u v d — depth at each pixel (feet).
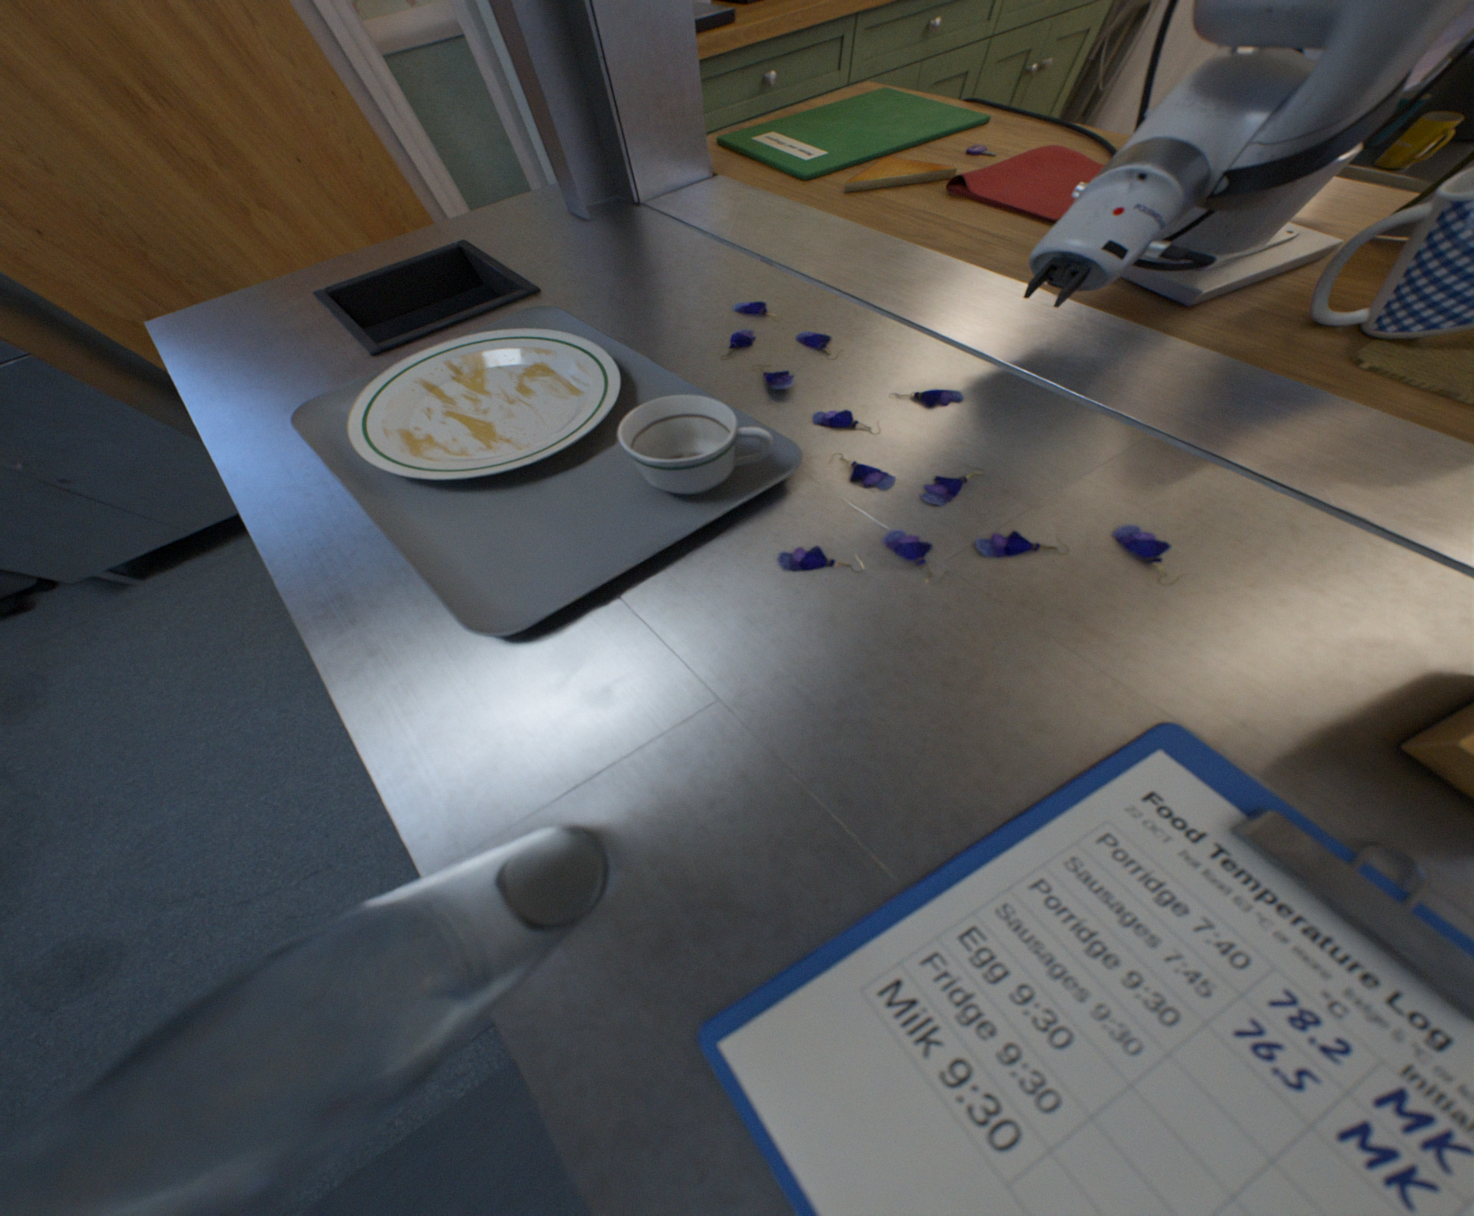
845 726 0.856
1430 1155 0.551
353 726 0.932
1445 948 0.619
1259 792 0.746
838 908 0.724
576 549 1.088
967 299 1.451
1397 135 3.970
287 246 3.994
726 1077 0.634
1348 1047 0.599
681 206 1.912
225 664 4.377
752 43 3.961
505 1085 2.417
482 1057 2.864
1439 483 1.001
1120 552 0.986
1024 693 0.860
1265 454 1.074
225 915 3.354
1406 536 0.947
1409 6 0.685
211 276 3.901
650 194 1.955
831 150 2.013
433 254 1.863
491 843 0.808
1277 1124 0.572
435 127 4.278
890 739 0.839
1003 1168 0.572
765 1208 0.580
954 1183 0.570
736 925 0.723
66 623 4.763
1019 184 1.763
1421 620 0.867
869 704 0.873
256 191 3.651
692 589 1.025
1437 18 0.701
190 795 3.798
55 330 3.615
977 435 1.179
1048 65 5.655
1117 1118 0.585
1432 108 3.833
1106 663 0.875
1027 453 1.137
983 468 1.125
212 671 4.351
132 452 3.865
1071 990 0.647
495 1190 1.514
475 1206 1.498
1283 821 0.701
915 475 1.132
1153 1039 0.617
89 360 3.664
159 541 4.567
